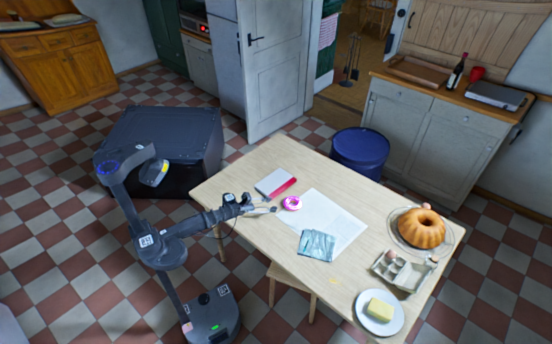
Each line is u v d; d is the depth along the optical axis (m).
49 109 3.571
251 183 1.861
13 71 3.464
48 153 3.200
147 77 4.387
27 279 2.233
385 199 1.783
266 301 2.126
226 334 1.883
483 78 2.345
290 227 1.632
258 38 2.599
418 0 2.353
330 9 3.524
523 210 2.690
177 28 3.864
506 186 2.685
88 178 2.950
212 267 2.302
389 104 2.572
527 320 2.078
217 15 2.975
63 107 3.711
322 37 3.527
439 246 1.564
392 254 1.463
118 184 1.033
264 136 3.430
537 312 2.118
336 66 4.707
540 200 2.577
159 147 2.570
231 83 3.394
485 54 2.260
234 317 1.892
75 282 2.212
